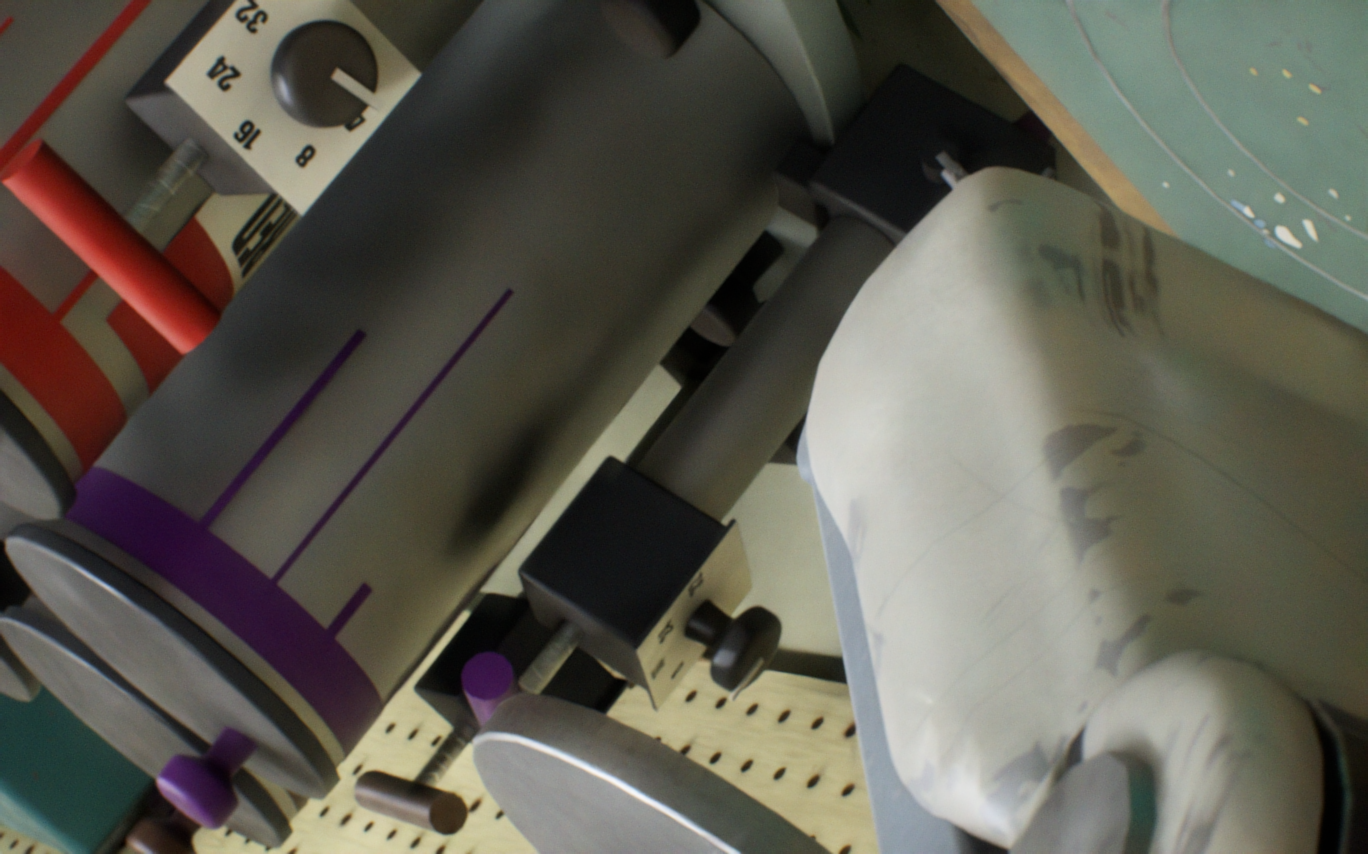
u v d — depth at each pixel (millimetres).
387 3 964
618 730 689
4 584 1330
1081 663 85
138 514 1077
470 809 1553
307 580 1077
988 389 100
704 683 1486
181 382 1108
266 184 938
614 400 1149
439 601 1114
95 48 983
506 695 1070
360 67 914
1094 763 77
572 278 1118
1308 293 895
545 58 1134
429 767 1324
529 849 1488
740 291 1256
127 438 1103
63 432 987
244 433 1085
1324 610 86
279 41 929
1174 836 73
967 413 100
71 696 1266
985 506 95
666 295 1144
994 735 86
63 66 981
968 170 1145
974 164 1146
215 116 921
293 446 1083
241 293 1126
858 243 1143
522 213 1114
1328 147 828
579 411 1132
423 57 1055
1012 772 84
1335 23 781
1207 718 75
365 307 1100
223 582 1068
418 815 1298
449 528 1104
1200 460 93
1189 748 74
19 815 1737
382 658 1101
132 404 1016
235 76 923
